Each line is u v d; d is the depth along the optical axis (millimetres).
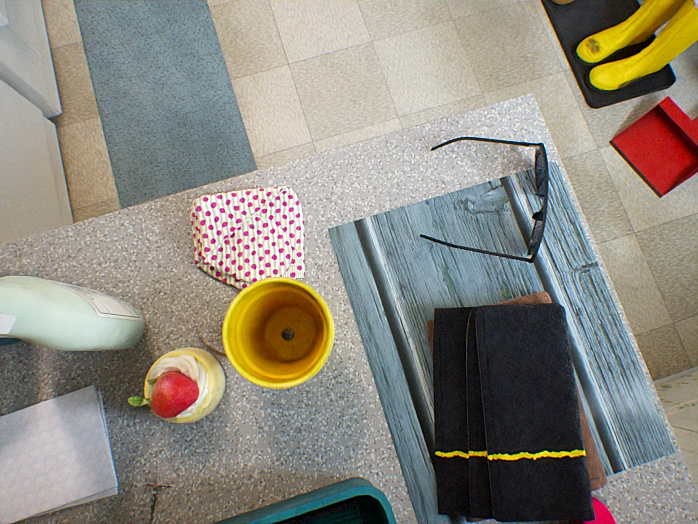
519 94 1572
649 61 1468
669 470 489
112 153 1519
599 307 521
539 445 463
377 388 503
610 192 1505
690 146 1535
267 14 1629
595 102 1562
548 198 547
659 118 1554
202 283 526
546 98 1570
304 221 541
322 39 1610
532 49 1606
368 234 537
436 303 522
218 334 515
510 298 523
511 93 1573
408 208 543
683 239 1475
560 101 1568
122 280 526
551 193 548
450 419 483
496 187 549
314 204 545
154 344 512
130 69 1579
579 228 539
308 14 1630
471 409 477
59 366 507
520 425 466
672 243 1472
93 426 489
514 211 543
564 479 453
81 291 439
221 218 508
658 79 1581
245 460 489
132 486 484
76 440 486
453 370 490
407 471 487
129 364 508
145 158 1516
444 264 530
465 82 1580
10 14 1347
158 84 1568
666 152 1530
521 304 492
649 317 1426
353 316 519
